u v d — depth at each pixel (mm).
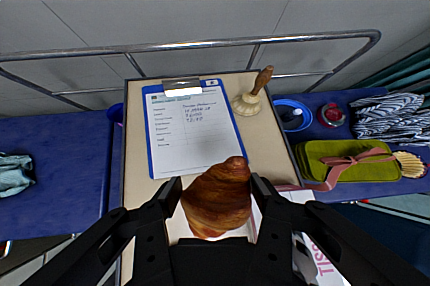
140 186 306
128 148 335
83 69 538
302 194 248
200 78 408
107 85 652
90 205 449
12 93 641
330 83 853
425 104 587
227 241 60
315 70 701
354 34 356
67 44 430
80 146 516
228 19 403
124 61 519
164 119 357
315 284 172
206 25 414
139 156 328
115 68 550
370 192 467
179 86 375
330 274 210
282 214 71
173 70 595
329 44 538
